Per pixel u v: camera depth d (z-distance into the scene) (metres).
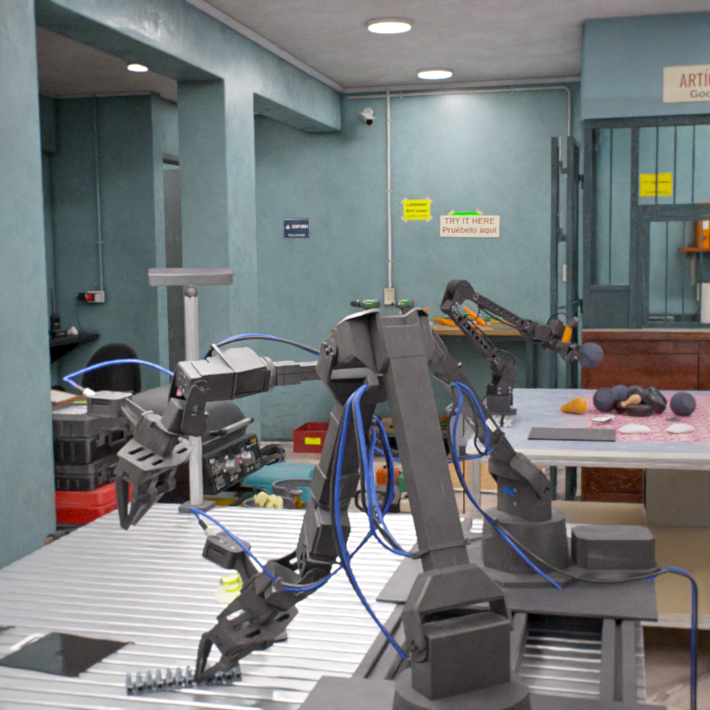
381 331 1.045
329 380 1.096
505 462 1.582
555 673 1.345
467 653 0.976
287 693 1.294
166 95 6.890
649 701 3.401
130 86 6.506
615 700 1.185
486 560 1.607
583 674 1.341
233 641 1.229
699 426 3.971
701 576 3.924
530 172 7.489
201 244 5.482
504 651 0.996
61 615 1.586
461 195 7.612
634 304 5.645
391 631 1.388
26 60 3.537
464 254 7.648
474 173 7.577
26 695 1.302
